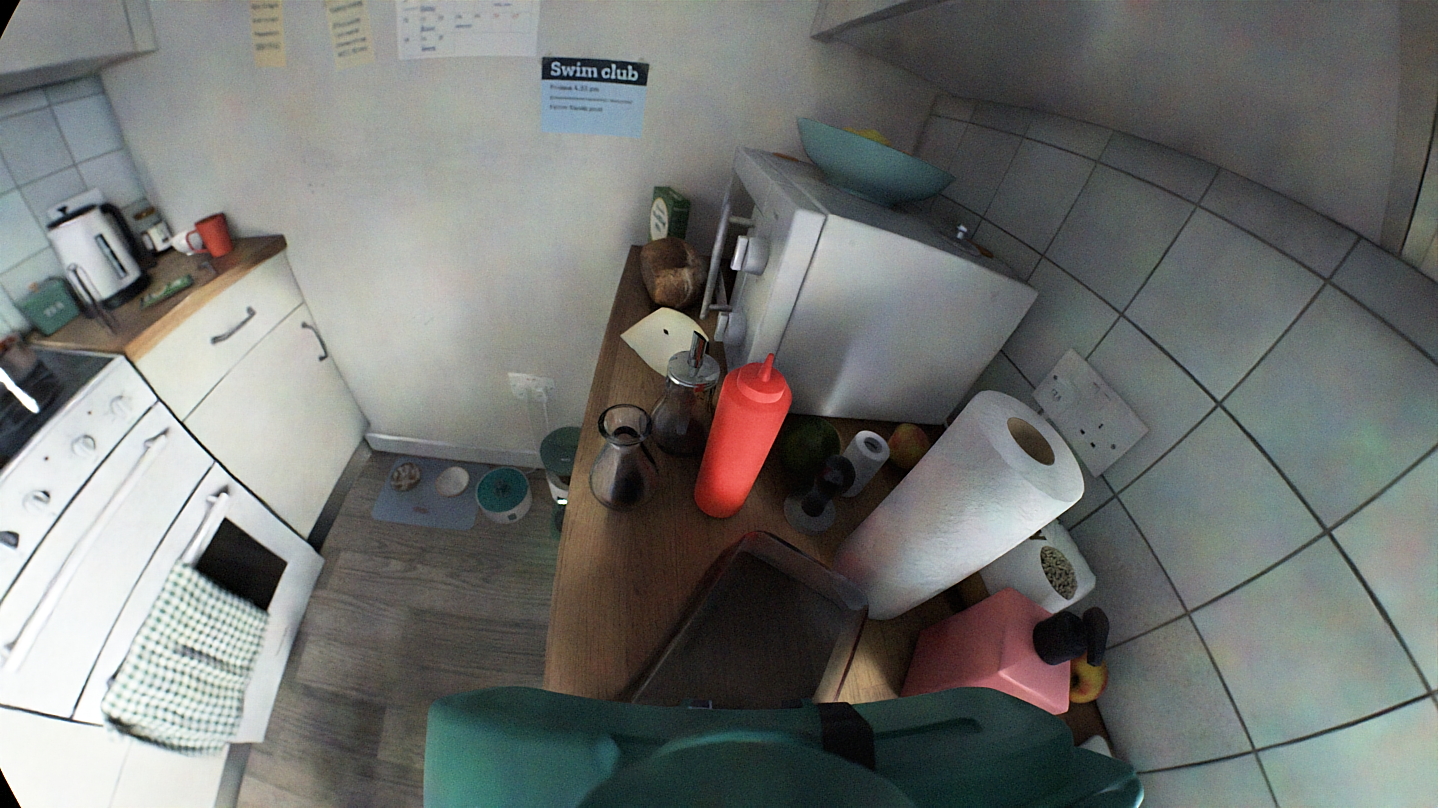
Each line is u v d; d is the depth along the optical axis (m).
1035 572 0.270
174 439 0.326
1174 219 0.238
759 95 0.607
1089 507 0.341
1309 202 0.104
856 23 0.379
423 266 0.736
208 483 0.405
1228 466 0.193
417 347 0.892
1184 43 0.095
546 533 1.156
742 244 0.369
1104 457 0.324
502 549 1.070
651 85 0.571
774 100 0.616
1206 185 0.197
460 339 0.903
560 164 0.650
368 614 0.771
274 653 0.521
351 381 0.923
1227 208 0.181
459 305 0.831
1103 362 0.338
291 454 0.684
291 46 0.310
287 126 0.410
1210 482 0.209
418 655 0.757
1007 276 0.370
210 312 0.403
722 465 0.310
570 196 0.702
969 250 0.387
